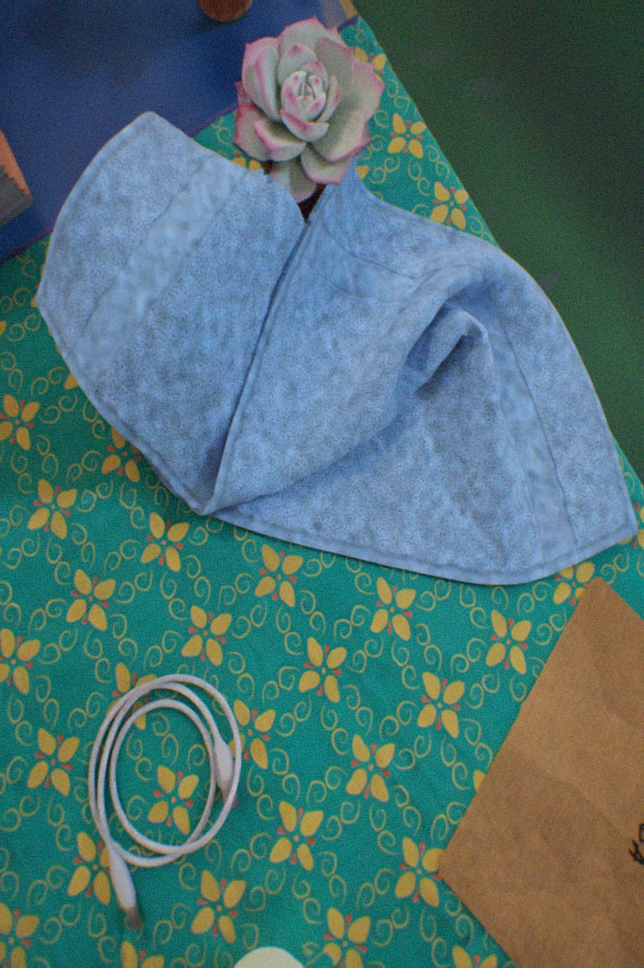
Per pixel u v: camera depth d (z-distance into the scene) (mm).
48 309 398
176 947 387
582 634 427
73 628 425
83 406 456
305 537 435
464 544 435
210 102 510
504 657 425
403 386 447
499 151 1380
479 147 1381
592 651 425
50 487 444
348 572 435
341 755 411
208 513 423
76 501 442
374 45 518
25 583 430
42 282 399
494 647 426
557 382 459
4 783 405
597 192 1363
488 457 428
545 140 1387
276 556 436
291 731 413
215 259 385
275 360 437
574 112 1403
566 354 464
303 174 424
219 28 525
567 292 1314
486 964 388
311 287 448
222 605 429
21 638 423
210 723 405
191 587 431
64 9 526
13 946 386
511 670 423
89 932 388
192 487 433
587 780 408
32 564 433
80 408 456
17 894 392
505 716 417
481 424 434
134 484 445
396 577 434
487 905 392
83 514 440
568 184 1366
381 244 479
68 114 506
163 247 369
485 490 431
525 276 463
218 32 524
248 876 395
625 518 441
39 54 517
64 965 385
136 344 375
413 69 1420
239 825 402
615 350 1289
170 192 381
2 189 460
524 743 412
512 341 466
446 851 398
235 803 395
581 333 1296
